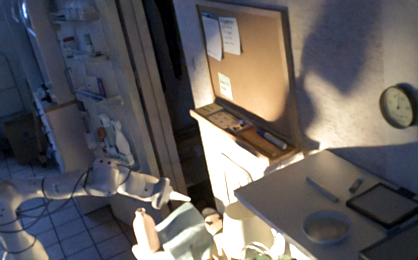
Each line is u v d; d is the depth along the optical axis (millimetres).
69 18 2386
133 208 3052
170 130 2634
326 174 1044
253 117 1418
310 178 1021
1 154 4818
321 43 1022
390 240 789
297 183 1033
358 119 1000
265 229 1470
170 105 3222
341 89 1016
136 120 2507
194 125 3304
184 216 1893
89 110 2920
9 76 4877
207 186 3082
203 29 1516
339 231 850
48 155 3950
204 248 1813
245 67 1352
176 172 2736
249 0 1224
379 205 893
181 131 3165
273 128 1330
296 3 1050
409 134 880
